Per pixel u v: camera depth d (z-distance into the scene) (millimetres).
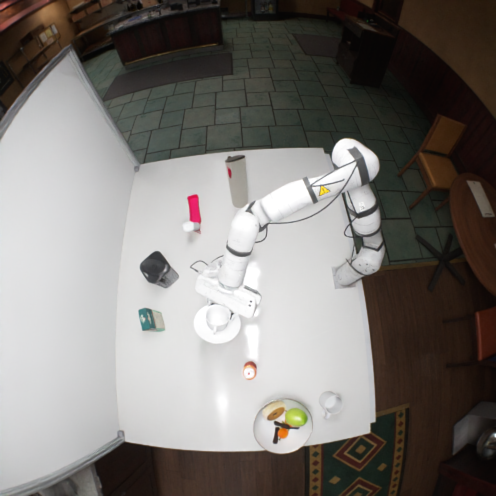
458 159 2120
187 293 1084
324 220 1166
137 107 2765
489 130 1410
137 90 2937
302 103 2577
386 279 1819
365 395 885
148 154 2410
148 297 1087
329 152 2279
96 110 872
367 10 2602
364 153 435
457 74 1518
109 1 2613
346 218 1168
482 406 1210
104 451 685
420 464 1229
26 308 524
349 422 851
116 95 2961
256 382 942
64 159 707
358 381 910
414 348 1612
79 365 733
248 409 905
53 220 672
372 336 1681
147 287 1103
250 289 646
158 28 2618
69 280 751
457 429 1257
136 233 1203
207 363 978
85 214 867
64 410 583
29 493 215
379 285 1807
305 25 3716
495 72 835
